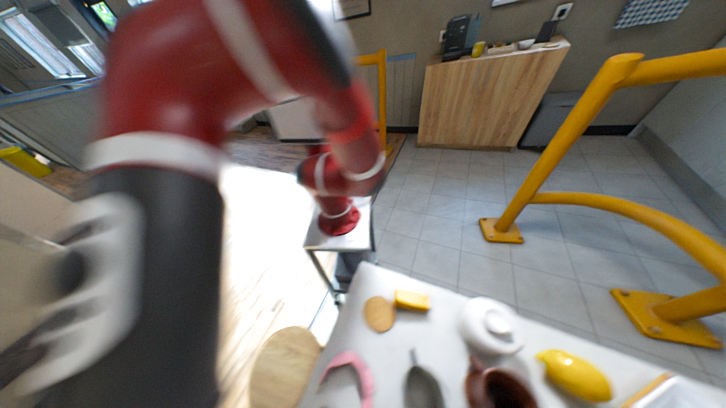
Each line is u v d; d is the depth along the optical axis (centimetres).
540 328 52.1
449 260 143.6
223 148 22.1
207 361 14.5
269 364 80.2
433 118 223.7
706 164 143.3
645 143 193.9
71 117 344.0
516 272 131.7
